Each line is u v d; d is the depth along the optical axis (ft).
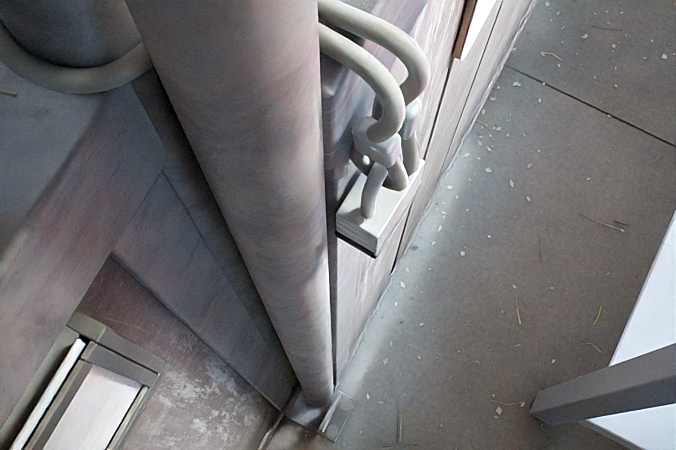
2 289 0.869
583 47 5.445
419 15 1.217
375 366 4.870
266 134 0.823
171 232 1.318
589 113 5.321
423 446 4.755
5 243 0.861
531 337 4.932
